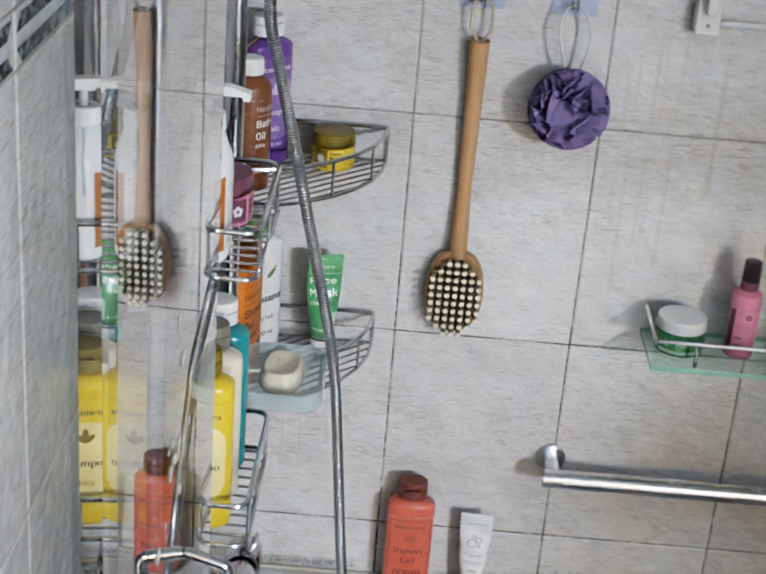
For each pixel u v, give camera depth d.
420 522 2.166
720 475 2.183
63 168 1.063
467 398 2.143
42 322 1.039
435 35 1.926
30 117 0.958
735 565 2.244
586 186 2.004
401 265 2.062
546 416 2.151
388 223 2.036
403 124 1.977
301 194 1.633
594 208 2.016
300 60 1.946
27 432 1.022
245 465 2.203
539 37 1.922
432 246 2.048
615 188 2.003
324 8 1.917
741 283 1.979
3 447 0.961
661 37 1.916
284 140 1.930
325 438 2.179
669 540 2.230
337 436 1.773
